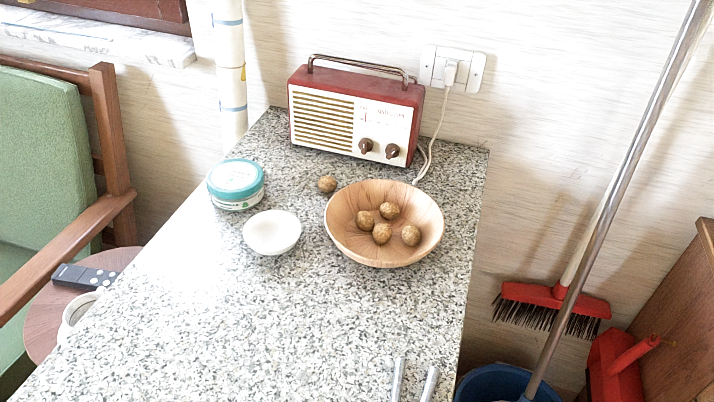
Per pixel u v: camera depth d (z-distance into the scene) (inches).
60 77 44.59
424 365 23.81
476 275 48.88
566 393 56.36
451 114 38.19
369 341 24.71
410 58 36.24
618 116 34.35
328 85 33.40
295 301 26.41
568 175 38.53
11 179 47.06
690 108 32.55
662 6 29.30
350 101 33.18
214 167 32.26
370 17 35.16
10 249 52.09
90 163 46.50
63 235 44.17
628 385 40.40
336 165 36.05
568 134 36.33
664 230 39.10
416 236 29.01
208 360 23.50
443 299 26.96
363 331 25.14
